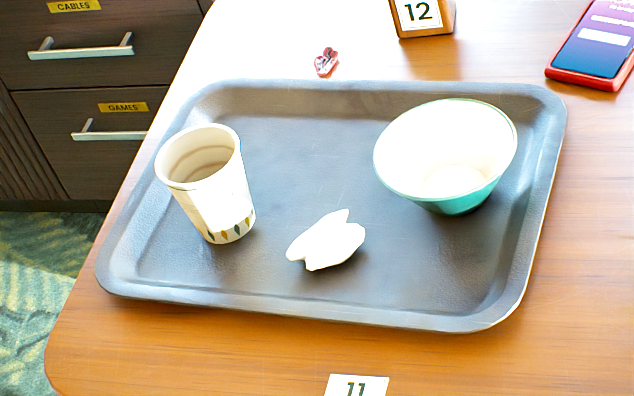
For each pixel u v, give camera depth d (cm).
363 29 124.3
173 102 123.8
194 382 95.6
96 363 99.9
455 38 119.2
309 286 99.5
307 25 127.5
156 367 97.8
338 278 99.3
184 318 101.0
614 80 106.5
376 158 100.2
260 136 115.5
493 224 99.1
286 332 96.9
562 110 104.2
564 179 101.1
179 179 105.7
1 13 184.2
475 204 98.6
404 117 103.2
